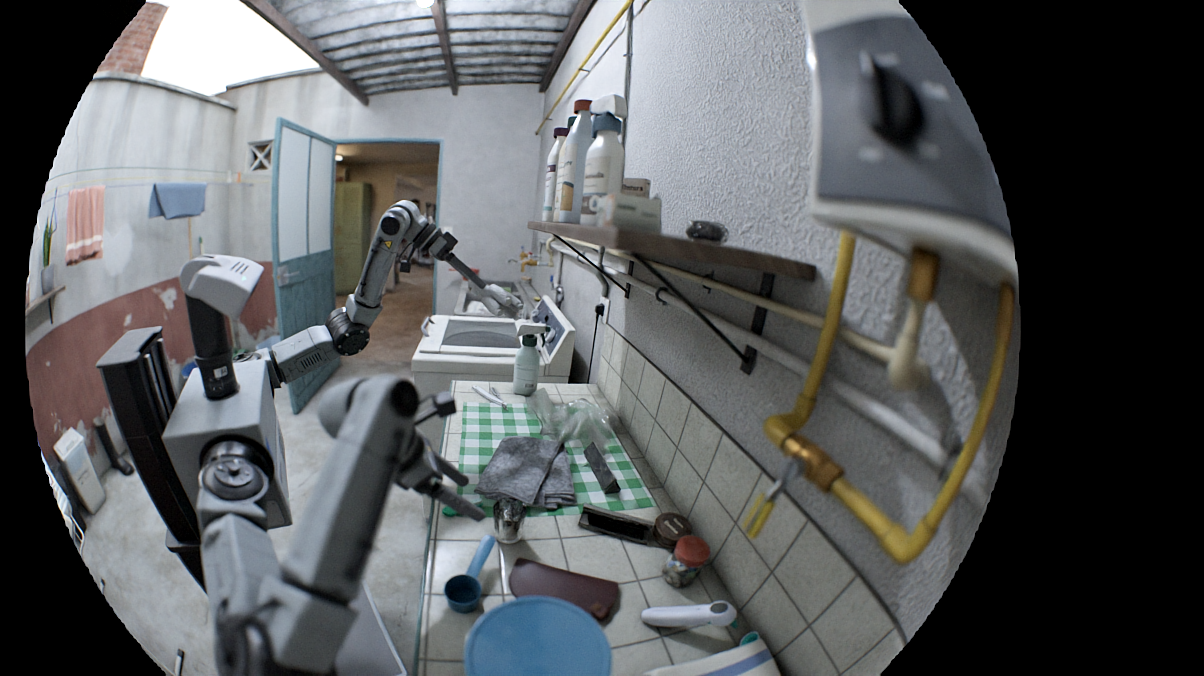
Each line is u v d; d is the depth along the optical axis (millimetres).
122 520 825
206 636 601
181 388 2001
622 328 1018
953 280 162
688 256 333
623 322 1012
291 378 681
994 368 74
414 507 1601
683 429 646
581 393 1109
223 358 420
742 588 394
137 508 964
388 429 300
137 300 1501
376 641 737
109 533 680
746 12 391
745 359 485
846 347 312
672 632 367
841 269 280
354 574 209
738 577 411
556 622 302
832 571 250
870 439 261
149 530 898
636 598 433
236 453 350
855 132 135
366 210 5323
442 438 815
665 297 722
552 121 2217
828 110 152
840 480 220
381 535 1394
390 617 1006
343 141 2492
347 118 2434
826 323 301
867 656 118
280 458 519
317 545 205
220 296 340
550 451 759
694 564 424
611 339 1070
